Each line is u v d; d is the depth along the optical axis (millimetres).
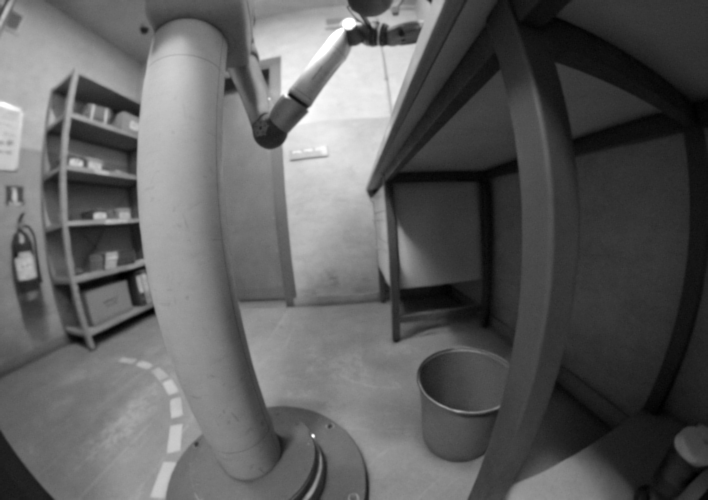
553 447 371
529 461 363
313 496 329
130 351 971
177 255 268
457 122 458
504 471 178
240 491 288
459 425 400
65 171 767
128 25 980
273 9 1410
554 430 422
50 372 560
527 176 164
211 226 308
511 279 961
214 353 299
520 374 177
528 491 212
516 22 122
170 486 301
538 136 141
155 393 684
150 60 225
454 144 626
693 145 146
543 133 136
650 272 306
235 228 1870
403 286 1145
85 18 658
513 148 635
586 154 456
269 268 1913
